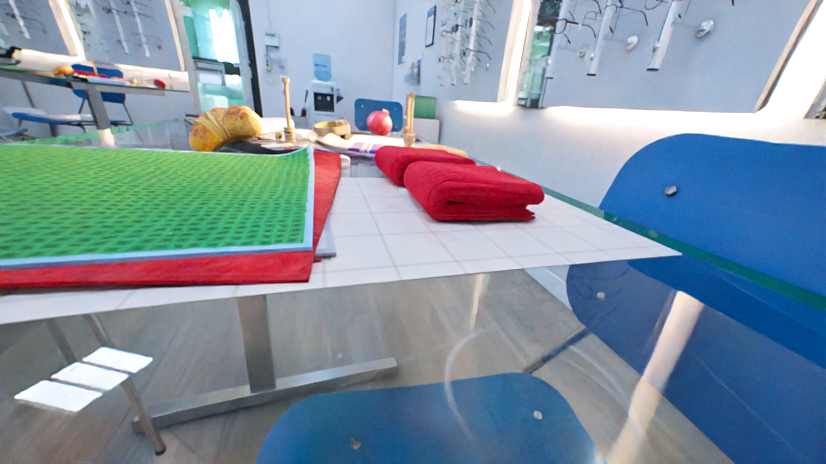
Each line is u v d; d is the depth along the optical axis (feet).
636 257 0.747
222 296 0.468
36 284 0.440
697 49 2.941
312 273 0.548
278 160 1.252
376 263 0.602
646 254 0.770
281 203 0.782
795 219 0.868
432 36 10.000
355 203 0.930
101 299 0.443
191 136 1.378
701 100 2.915
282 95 14.355
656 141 1.216
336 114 14.283
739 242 0.952
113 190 0.759
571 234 0.852
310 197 0.848
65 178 0.807
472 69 6.953
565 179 4.885
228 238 0.579
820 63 2.511
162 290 0.470
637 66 3.453
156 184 0.830
